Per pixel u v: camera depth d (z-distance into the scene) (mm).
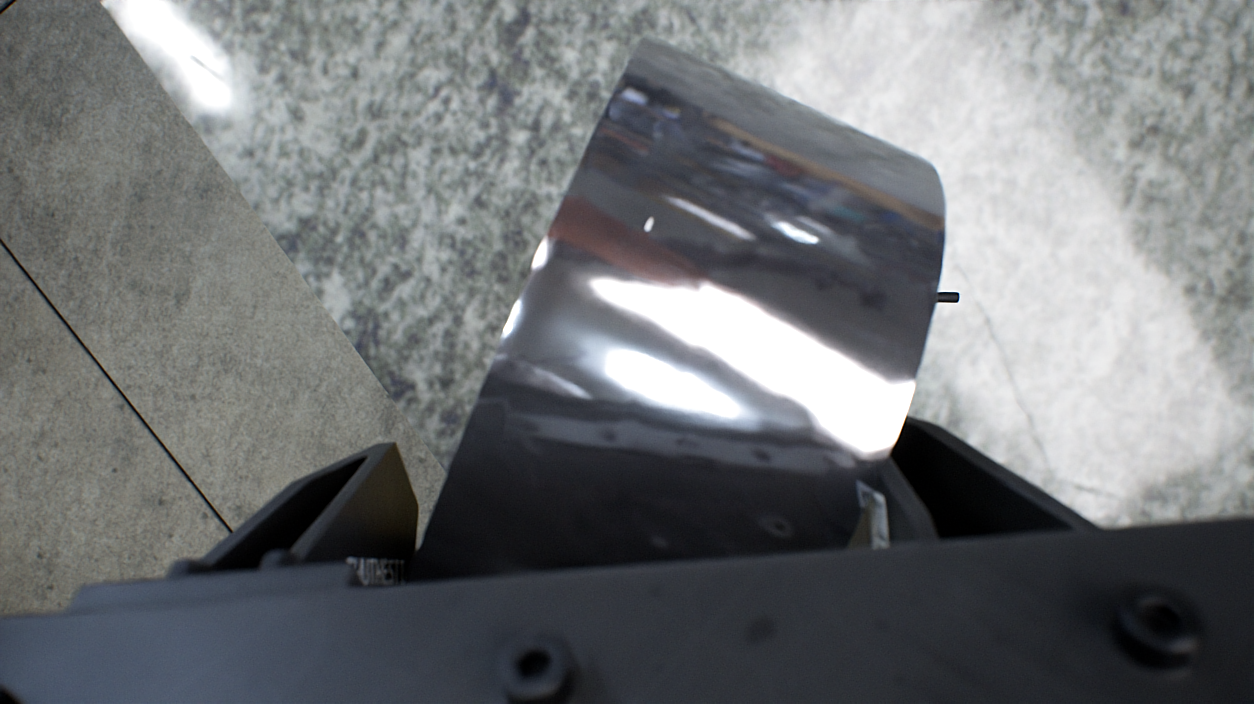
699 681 55
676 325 104
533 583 63
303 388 1222
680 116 115
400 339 456
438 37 442
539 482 106
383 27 442
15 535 1256
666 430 104
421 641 60
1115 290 441
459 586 63
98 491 1246
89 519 1250
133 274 1216
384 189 449
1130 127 434
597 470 105
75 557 1255
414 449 1224
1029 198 438
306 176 450
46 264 1219
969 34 432
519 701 54
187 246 1210
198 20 445
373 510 122
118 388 1239
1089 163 436
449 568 115
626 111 113
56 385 1234
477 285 452
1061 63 432
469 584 64
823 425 105
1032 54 432
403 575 131
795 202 113
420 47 442
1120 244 439
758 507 106
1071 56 432
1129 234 438
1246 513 448
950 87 435
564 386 104
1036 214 439
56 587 1261
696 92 120
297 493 120
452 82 443
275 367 1220
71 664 62
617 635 59
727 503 106
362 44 443
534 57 441
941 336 446
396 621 62
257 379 1223
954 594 58
